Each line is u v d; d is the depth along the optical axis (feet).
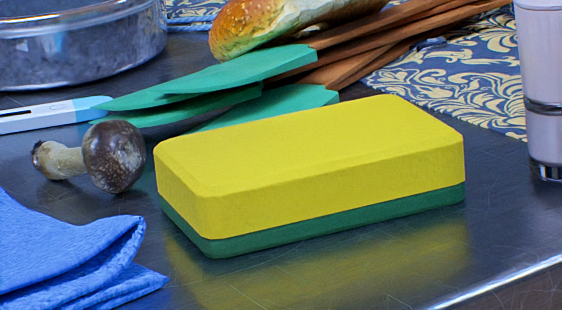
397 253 2.039
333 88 2.646
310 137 2.182
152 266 2.065
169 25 3.162
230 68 2.529
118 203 2.283
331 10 2.628
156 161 2.204
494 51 2.801
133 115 2.521
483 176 2.260
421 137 2.144
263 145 2.168
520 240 2.041
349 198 2.106
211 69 2.562
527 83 2.176
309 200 2.085
